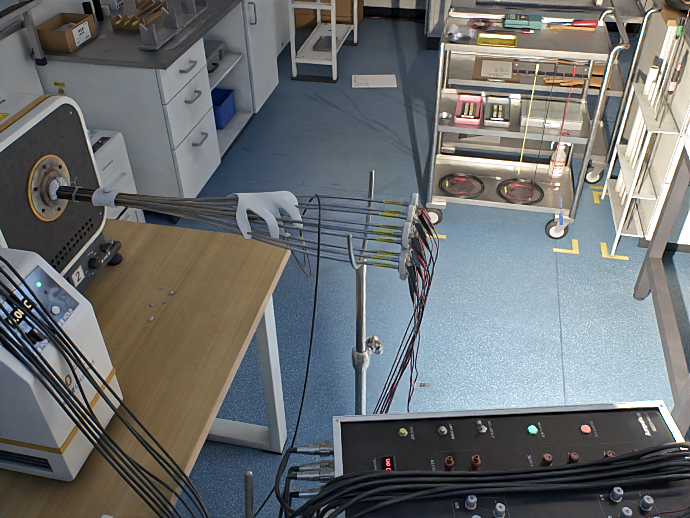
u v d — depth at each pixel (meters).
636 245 2.931
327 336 2.497
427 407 2.225
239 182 3.387
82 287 1.450
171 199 1.245
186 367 1.338
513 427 0.953
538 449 0.923
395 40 4.996
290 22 4.206
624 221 2.872
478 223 3.077
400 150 3.639
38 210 1.256
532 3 2.989
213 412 1.257
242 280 1.554
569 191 3.011
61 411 1.044
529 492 0.870
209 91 3.112
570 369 2.354
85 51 2.687
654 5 2.830
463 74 3.239
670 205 2.359
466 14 2.811
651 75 2.710
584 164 2.680
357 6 5.059
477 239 2.978
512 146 3.353
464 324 2.542
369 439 0.938
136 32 2.861
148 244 1.671
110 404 1.066
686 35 2.558
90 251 1.464
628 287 2.706
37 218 1.264
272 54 3.965
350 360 2.399
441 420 0.964
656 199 2.721
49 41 2.655
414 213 1.164
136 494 1.111
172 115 2.766
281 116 3.987
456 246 2.938
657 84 2.613
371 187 1.238
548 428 0.951
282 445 2.070
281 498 0.904
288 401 2.251
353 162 3.539
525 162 3.180
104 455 1.028
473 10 2.931
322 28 4.805
